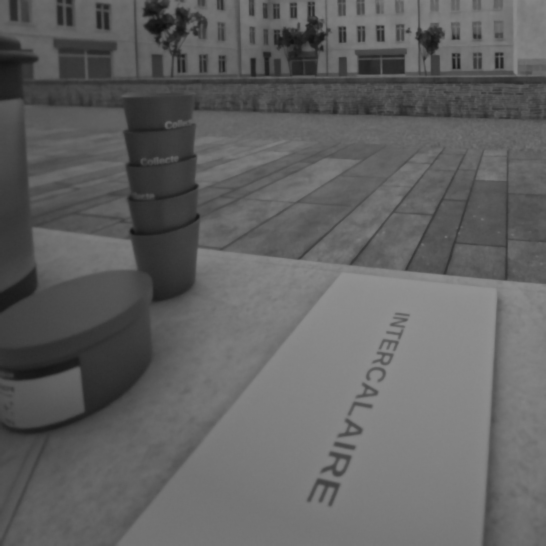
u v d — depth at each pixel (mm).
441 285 421
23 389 246
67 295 304
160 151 400
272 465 224
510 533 197
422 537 187
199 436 253
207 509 198
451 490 210
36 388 247
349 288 417
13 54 380
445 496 206
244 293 426
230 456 229
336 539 186
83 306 289
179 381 300
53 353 250
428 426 250
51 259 498
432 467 223
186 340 348
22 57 389
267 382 287
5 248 380
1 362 242
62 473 224
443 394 276
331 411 262
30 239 417
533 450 243
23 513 200
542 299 410
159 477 224
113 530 195
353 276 442
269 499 204
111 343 278
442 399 272
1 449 236
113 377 278
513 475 227
